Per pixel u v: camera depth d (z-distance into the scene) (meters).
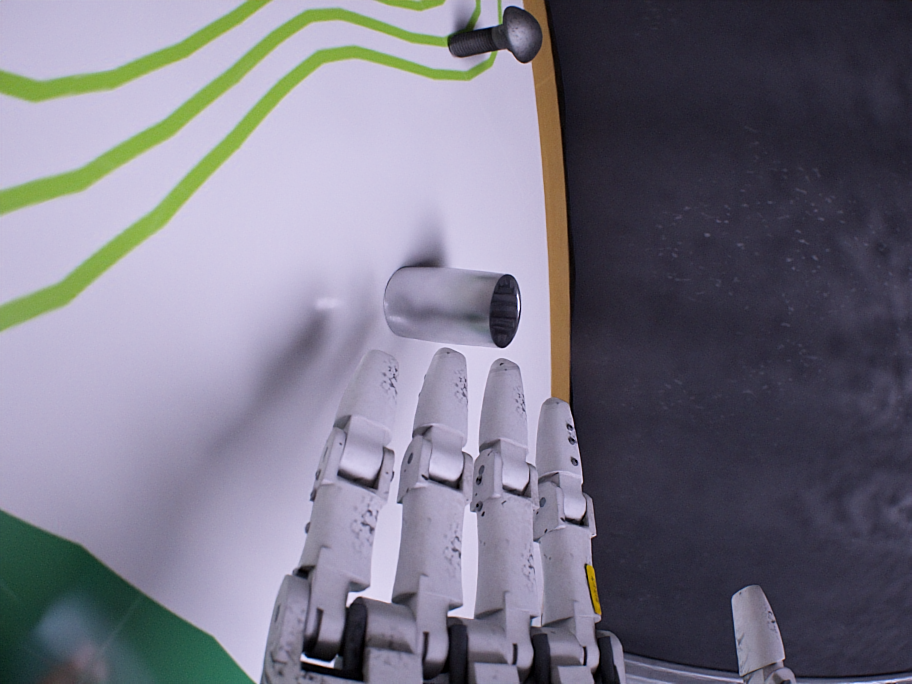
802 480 0.328
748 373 0.318
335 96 0.135
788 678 0.065
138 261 0.090
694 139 0.282
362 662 0.058
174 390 0.104
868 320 0.246
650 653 0.509
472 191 0.222
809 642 0.353
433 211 0.196
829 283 0.260
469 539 0.276
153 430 0.099
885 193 0.197
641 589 0.486
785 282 0.285
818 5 0.159
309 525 0.079
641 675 0.486
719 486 0.381
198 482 0.113
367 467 0.090
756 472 0.356
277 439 0.139
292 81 0.118
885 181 0.193
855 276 0.241
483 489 0.108
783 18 0.188
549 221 0.322
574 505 0.114
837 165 0.218
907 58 0.125
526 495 0.110
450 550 0.085
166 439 0.103
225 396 0.120
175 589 0.103
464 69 0.199
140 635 0.089
